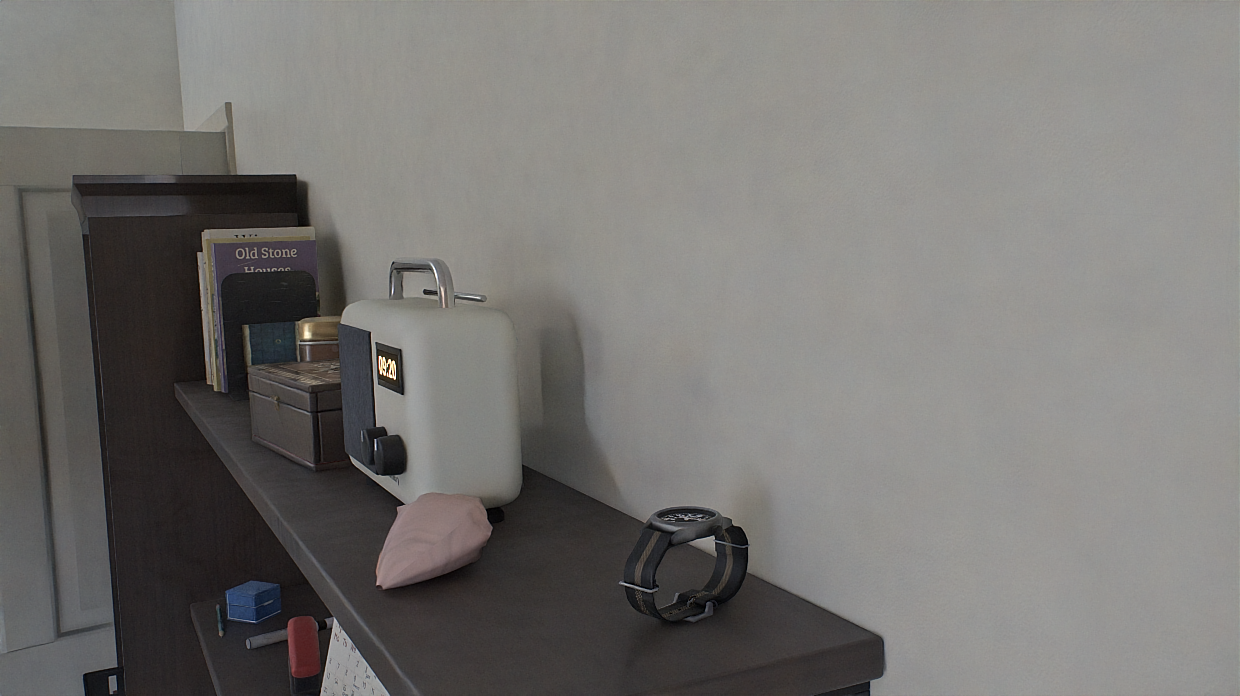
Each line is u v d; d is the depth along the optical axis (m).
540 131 0.907
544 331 0.932
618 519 0.794
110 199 1.661
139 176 1.667
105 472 2.383
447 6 1.094
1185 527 0.400
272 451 1.098
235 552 1.785
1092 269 0.427
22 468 2.367
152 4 3.397
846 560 0.581
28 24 3.260
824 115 0.568
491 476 0.776
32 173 2.340
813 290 0.588
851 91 0.548
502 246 1.008
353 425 0.893
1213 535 0.391
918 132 0.507
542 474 0.950
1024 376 0.462
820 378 0.588
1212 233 0.382
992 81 0.465
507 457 0.781
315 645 1.372
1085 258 0.430
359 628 0.606
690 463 0.723
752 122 0.628
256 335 1.530
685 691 0.505
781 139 0.604
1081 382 0.436
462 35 1.061
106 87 3.360
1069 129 0.432
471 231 1.082
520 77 0.937
